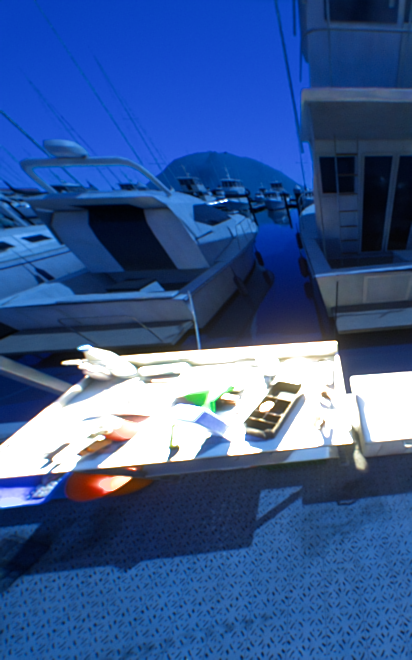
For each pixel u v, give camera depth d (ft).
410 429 3.400
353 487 4.287
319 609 3.043
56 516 3.999
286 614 3.013
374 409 3.716
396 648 2.771
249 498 4.171
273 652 2.765
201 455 2.313
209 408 2.659
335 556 3.482
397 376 4.375
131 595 3.186
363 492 4.214
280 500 4.133
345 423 2.574
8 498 3.971
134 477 3.634
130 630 2.929
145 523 3.892
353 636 2.852
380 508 3.996
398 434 3.335
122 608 3.087
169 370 3.251
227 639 2.854
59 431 2.588
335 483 4.354
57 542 3.696
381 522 3.827
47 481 4.289
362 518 3.879
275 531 3.755
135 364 3.376
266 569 3.378
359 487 4.286
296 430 2.533
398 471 4.531
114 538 3.723
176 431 2.463
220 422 2.230
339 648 2.780
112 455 2.333
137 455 2.328
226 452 2.334
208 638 2.863
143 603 3.121
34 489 4.293
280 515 3.940
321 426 2.547
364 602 3.086
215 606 3.085
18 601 3.162
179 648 2.805
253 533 3.739
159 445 2.411
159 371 3.237
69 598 3.175
